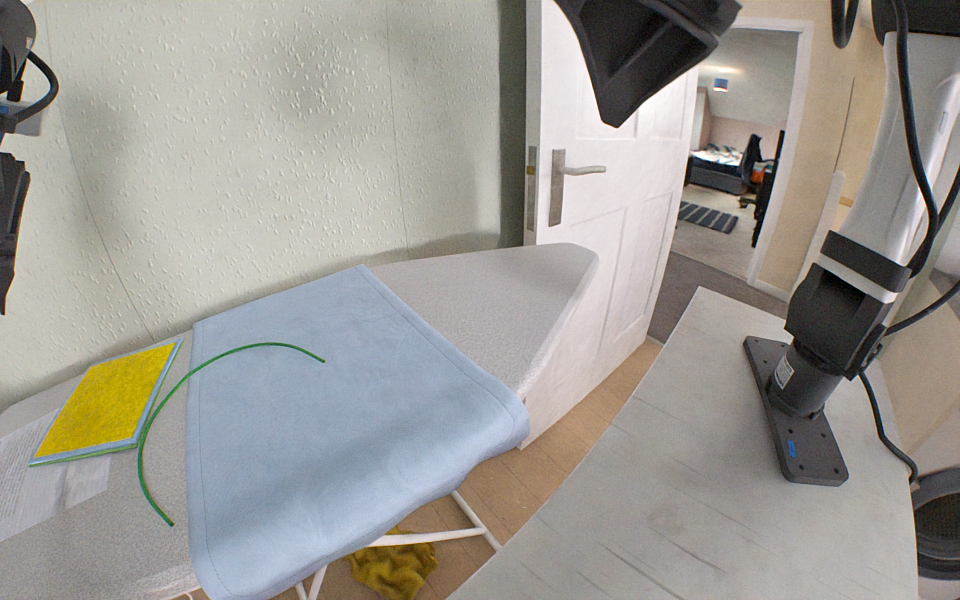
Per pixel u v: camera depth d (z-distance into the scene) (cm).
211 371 29.2
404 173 58.1
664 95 84.7
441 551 79.5
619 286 110.3
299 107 41.4
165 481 17.1
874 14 9.6
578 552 16.4
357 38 41.6
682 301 199.5
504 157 71.2
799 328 20.1
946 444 28.3
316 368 31.0
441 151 61.0
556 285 46.1
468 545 81.6
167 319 38.7
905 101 8.6
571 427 121.2
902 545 9.3
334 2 36.4
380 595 65.9
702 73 501.7
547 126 58.2
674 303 197.7
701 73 503.9
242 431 23.1
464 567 75.3
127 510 13.7
